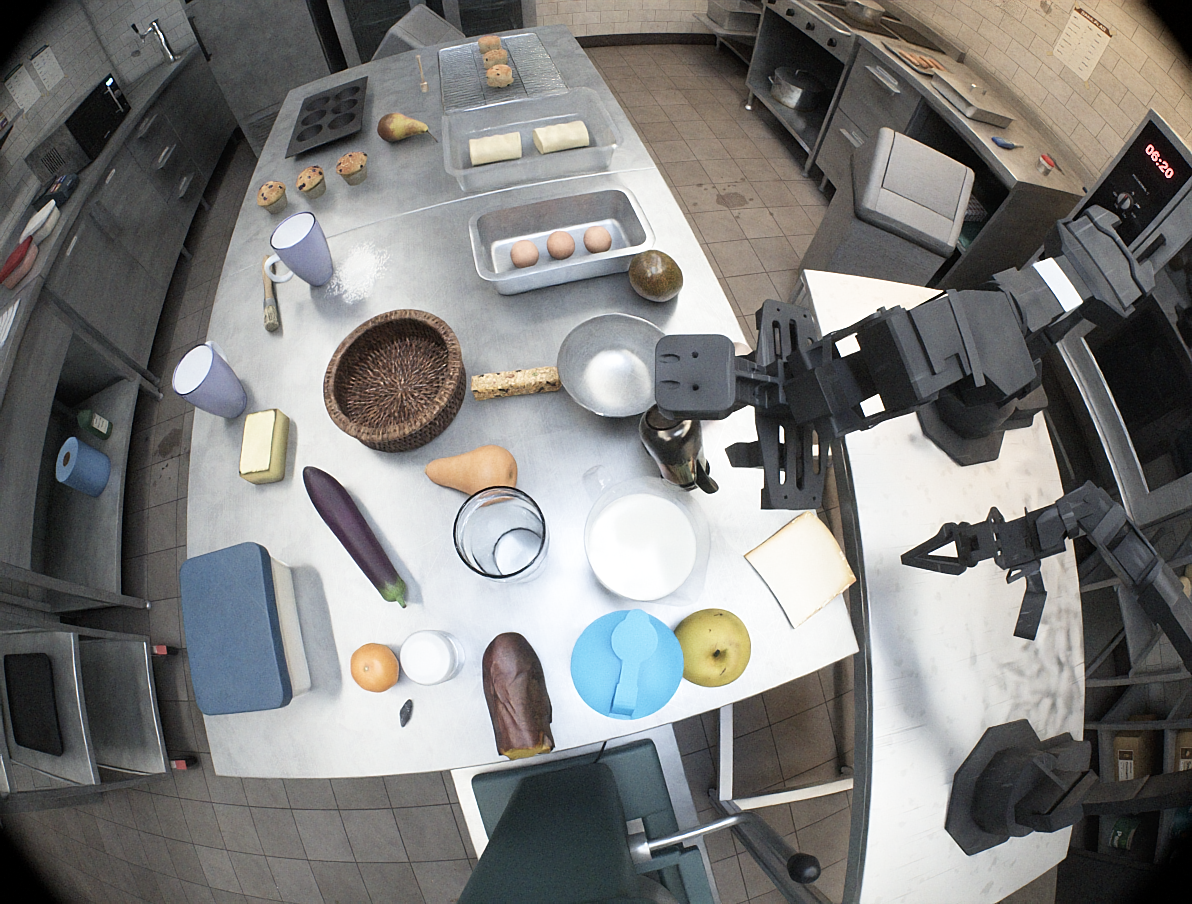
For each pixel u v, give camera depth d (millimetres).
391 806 1144
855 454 603
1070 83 892
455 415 627
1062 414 1432
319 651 513
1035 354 437
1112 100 739
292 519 574
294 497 585
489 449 551
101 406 1405
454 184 807
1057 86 963
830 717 1267
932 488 586
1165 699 863
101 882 723
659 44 2747
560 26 1122
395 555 562
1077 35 712
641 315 694
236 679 414
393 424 620
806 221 2020
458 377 586
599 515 480
